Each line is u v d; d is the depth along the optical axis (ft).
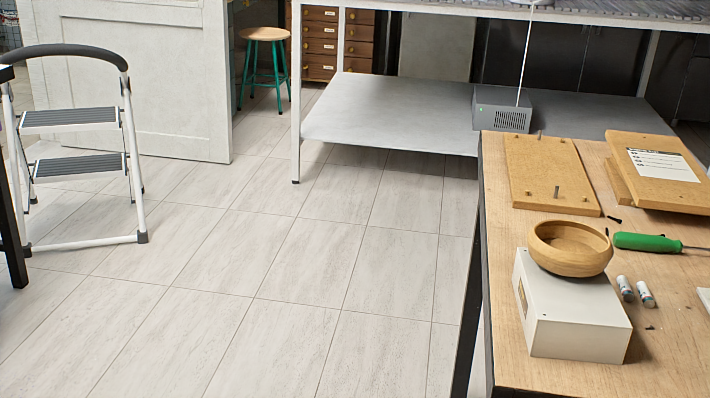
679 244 3.308
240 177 10.228
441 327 6.968
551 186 3.926
